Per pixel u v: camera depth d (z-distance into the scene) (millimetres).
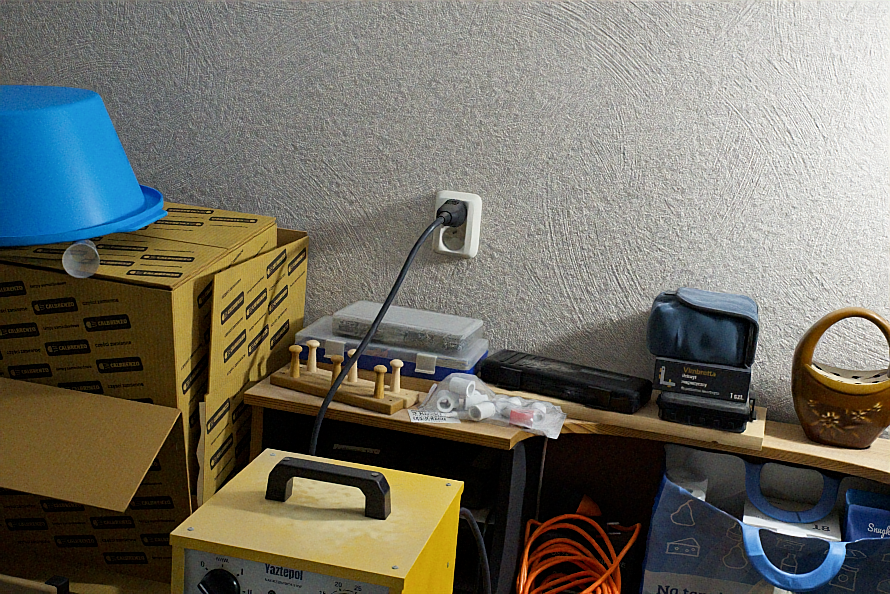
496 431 1628
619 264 1796
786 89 1677
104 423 1565
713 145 1721
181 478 1622
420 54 1811
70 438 1550
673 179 1747
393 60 1825
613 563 1700
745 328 1647
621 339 1820
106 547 1718
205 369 1669
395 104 1839
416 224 1872
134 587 1695
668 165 1745
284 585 1212
